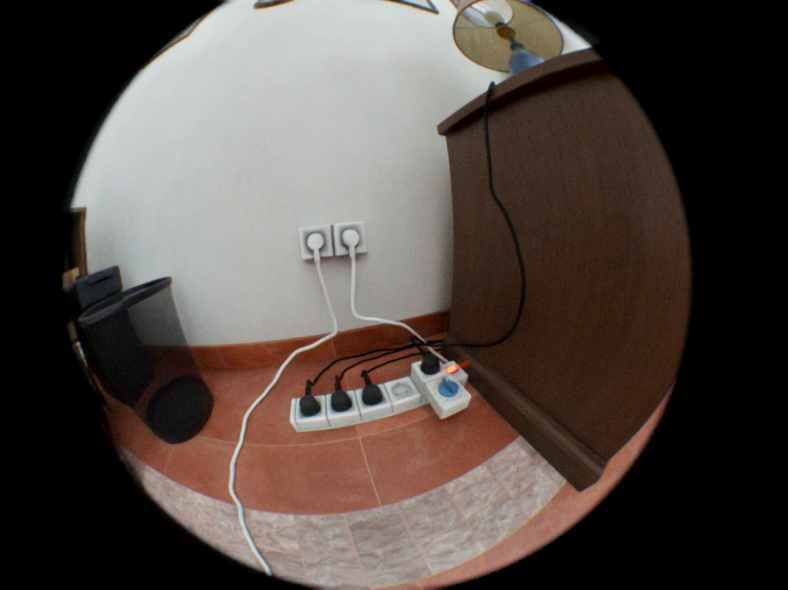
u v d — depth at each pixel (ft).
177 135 0.621
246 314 1.233
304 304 1.351
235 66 0.559
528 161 0.532
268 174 1.045
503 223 0.776
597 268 0.343
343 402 0.845
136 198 0.588
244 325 1.245
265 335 1.315
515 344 0.766
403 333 1.615
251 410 0.849
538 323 0.631
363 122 1.116
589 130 0.197
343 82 0.957
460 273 1.188
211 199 0.947
